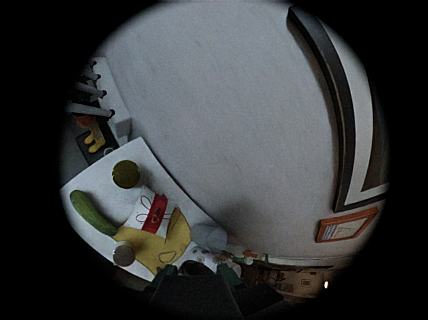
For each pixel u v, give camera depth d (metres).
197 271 0.064
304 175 0.160
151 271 0.163
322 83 0.077
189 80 0.150
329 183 0.140
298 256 0.499
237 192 0.271
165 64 0.143
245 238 0.533
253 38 0.080
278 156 0.166
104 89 0.199
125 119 0.280
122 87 0.237
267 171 0.193
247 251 0.294
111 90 0.225
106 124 0.614
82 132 0.399
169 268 0.052
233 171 0.232
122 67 0.181
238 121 0.163
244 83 0.124
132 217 0.186
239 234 0.517
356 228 0.130
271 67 0.097
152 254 0.198
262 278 1.054
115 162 0.213
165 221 0.250
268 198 0.235
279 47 0.076
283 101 0.116
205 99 0.162
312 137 0.122
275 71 0.098
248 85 0.124
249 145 0.179
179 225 0.317
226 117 0.167
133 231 0.190
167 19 0.077
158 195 0.276
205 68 0.129
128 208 0.208
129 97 0.249
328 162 0.125
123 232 0.166
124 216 0.189
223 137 0.193
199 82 0.147
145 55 0.138
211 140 0.208
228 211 0.367
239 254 0.290
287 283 2.300
